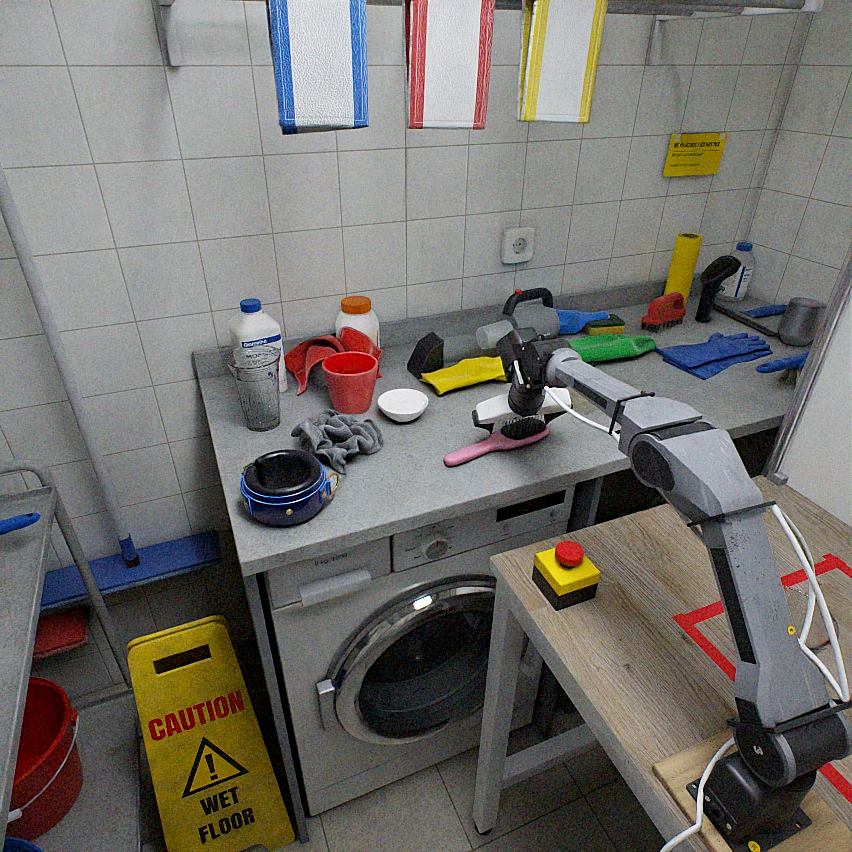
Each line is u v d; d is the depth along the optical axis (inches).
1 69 37.44
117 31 38.72
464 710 52.11
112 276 45.74
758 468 74.71
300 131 33.20
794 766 20.55
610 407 27.82
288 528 35.37
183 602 64.17
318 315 53.91
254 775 49.60
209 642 45.00
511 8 43.14
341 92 31.75
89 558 57.06
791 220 64.30
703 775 24.62
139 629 63.65
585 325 60.20
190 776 47.33
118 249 44.98
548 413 40.16
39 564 37.62
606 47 52.03
